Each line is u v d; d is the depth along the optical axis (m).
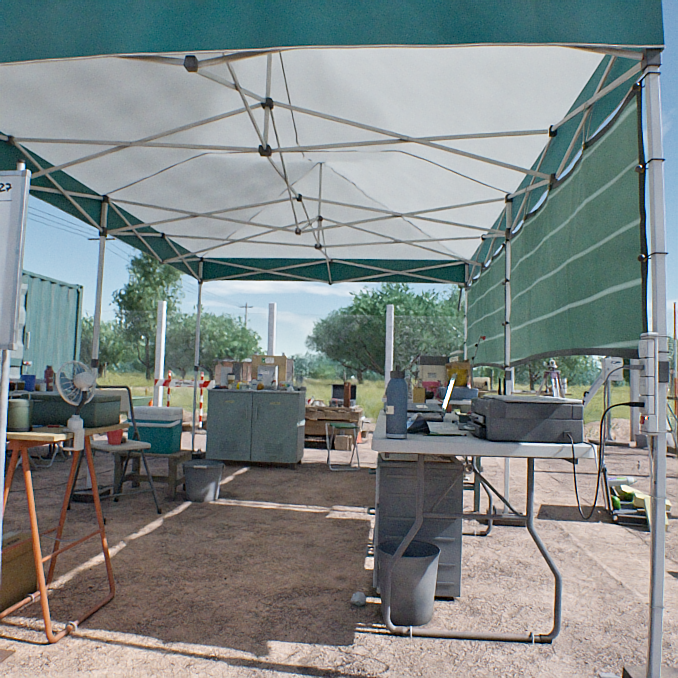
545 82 2.540
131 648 1.882
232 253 6.376
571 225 2.448
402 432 1.944
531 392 8.710
